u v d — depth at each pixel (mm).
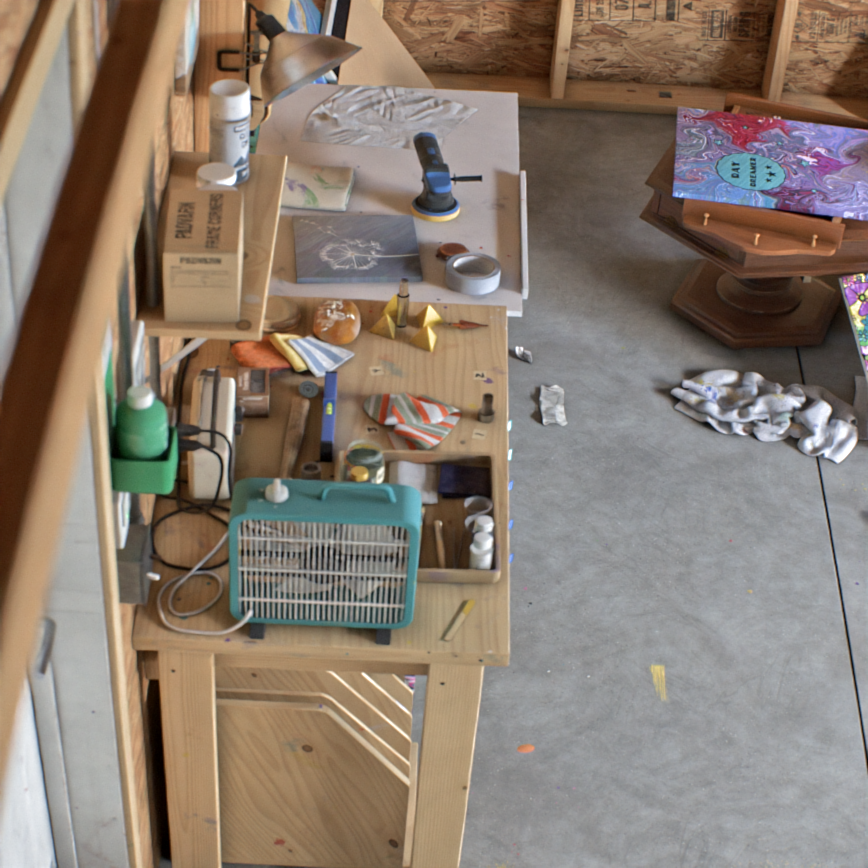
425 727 3830
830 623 4952
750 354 5751
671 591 5015
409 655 3635
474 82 6744
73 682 3311
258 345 4209
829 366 5727
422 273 4682
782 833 4443
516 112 5240
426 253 4743
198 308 3392
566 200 6296
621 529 5177
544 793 4508
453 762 3903
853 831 4453
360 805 4102
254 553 3536
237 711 3900
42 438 1222
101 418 2935
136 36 1595
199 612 3667
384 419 4096
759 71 6751
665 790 4528
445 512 3897
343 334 4255
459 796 3978
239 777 4046
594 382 5621
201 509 3870
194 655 3699
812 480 5353
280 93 4066
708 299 5831
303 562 3537
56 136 2569
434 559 3798
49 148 2582
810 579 5067
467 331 4333
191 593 3706
